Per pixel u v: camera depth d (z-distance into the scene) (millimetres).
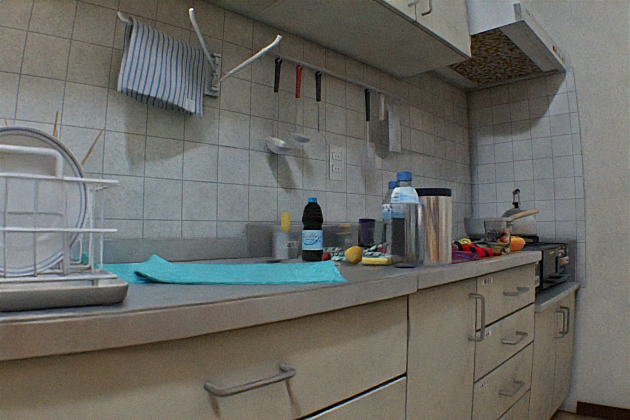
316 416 600
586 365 1725
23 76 788
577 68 1815
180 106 981
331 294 604
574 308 1798
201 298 496
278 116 1304
